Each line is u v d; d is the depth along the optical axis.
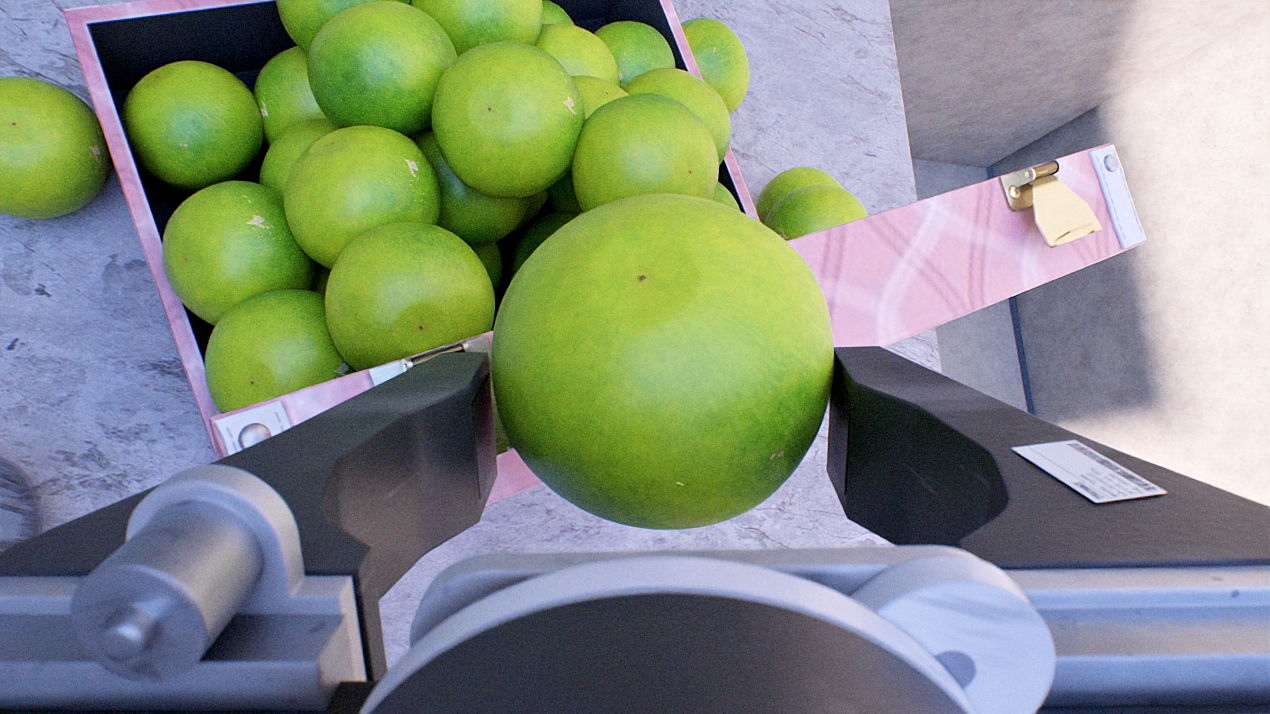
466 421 0.150
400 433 0.136
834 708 0.052
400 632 0.438
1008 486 0.109
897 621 0.067
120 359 0.416
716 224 0.150
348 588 0.093
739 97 0.538
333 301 0.316
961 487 0.126
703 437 0.139
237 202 0.353
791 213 0.483
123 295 0.423
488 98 0.339
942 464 0.130
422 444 0.142
